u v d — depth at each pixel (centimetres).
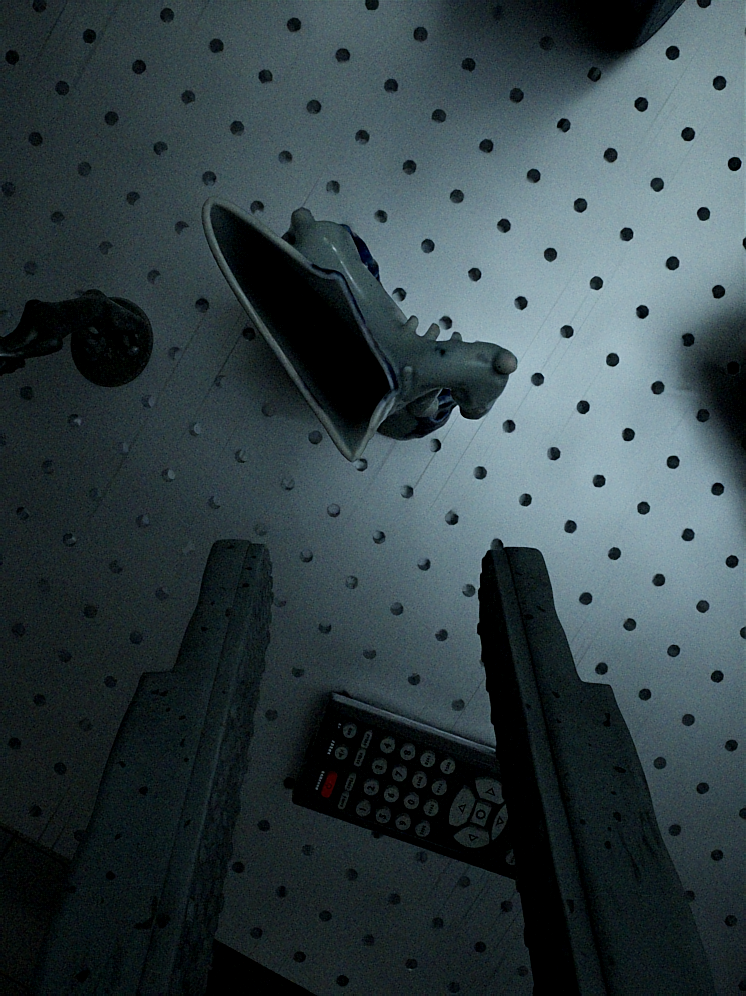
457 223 36.3
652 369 37.0
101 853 10.3
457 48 35.5
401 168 36.0
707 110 35.8
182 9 35.3
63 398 37.1
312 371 28.3
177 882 10.0
